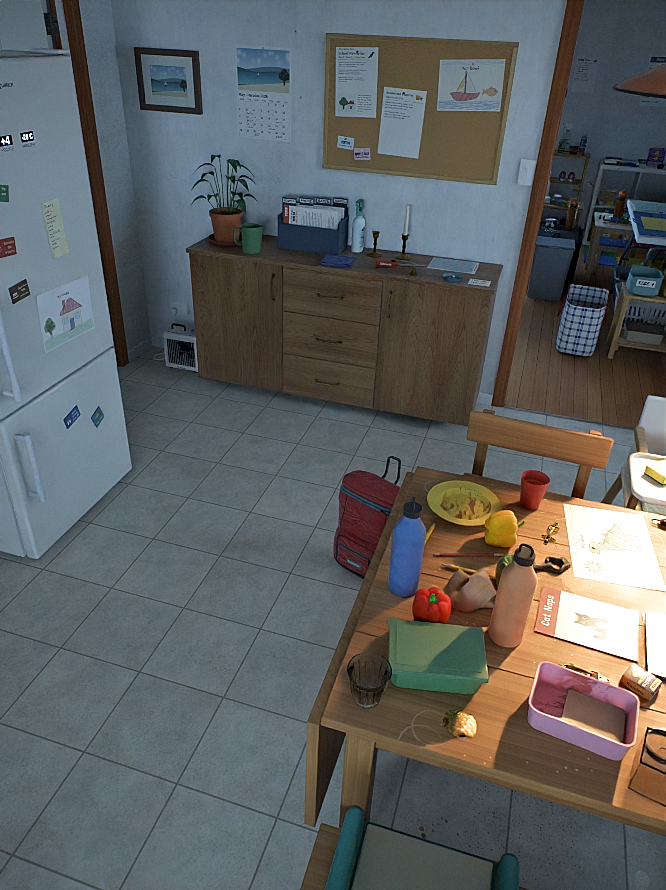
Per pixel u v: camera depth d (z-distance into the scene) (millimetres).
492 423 1959
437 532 1726
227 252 3473
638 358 4555
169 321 4298
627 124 6656
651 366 4453
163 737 2032
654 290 4253
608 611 1509
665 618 1491
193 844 1774
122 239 3905
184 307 4170
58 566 2638
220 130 3586
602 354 4589
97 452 2848
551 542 1712
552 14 2904
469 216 3424
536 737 1236
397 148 3352
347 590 2587
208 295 3618
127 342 4160
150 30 3437
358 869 1227
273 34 3274
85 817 1823
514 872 1172
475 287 3156
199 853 1756
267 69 3360
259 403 3818
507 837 1821
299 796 1894
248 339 3681
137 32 3461
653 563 1656
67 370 2552
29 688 2161
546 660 1388
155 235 4018
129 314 4122
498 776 1185
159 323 4329
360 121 3342
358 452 3422
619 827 1856
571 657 1398
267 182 3651
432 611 1381
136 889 1678
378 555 1681
